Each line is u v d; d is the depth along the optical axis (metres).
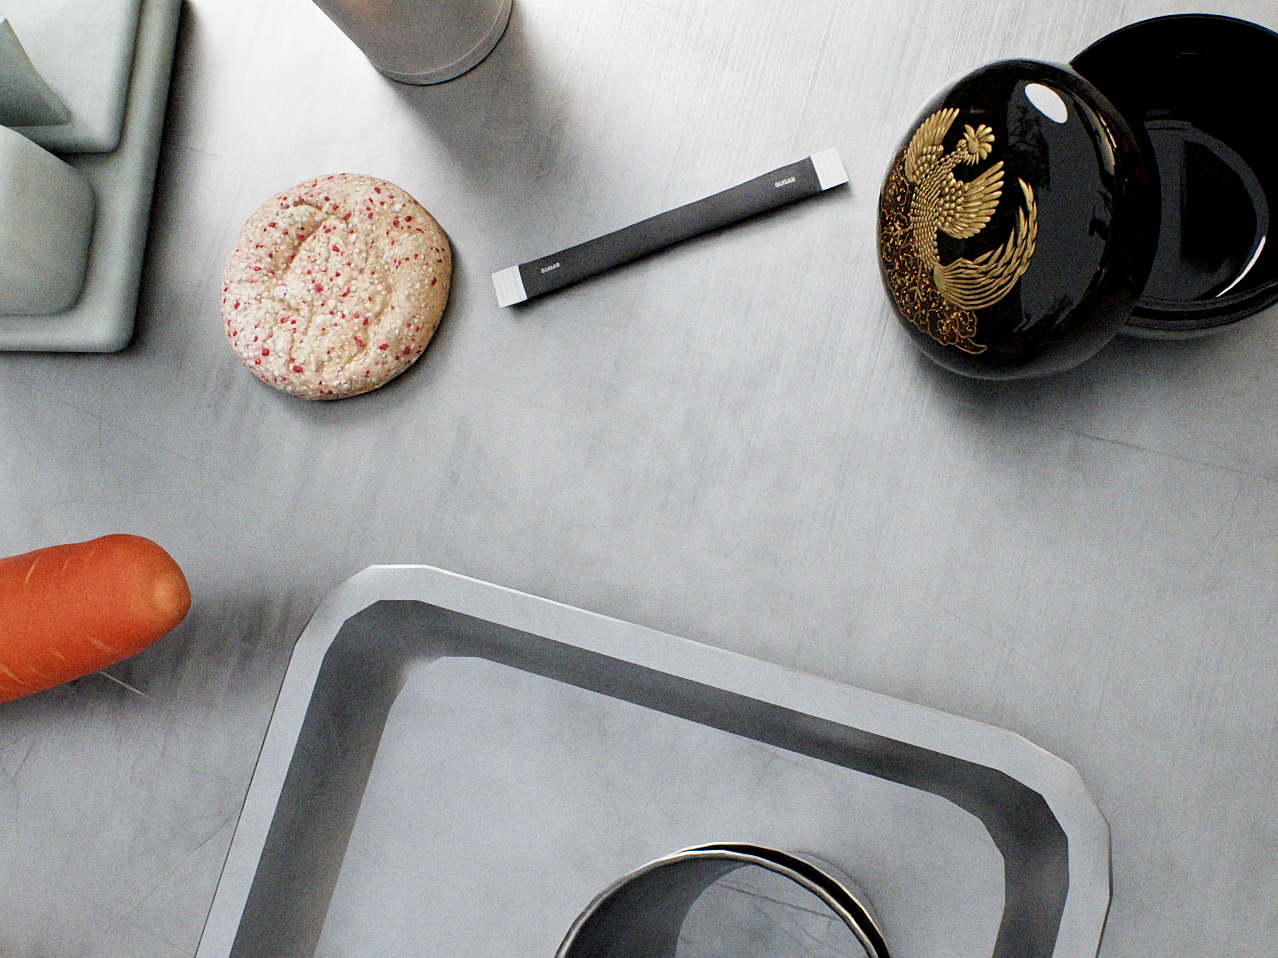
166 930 0.401
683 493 0.390
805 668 0.373
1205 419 0.361
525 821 0.381
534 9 0.430
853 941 0.328
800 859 0.276
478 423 0.408
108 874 0.409
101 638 0.348
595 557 0.392
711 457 0.390
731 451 0.389
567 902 0.375
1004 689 0.360
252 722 0.407
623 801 0.376
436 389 0.414
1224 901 0.338
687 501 0.389
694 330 0.398
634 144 0.414
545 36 0.428
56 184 0.410
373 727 0.395
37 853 0.415
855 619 0.372
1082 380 0.370
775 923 0.333
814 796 0.365
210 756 0.408
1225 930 0.337
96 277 0.430
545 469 0.401
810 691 0.342
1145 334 0.342
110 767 0.415
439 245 0.412
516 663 0.389
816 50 0.406
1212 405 0.361
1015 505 0.368
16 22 0.442
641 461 0.394
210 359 0.434
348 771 0.391
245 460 0.424
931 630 0.367
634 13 0.422
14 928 0.412
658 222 0.400
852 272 0.390
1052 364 0.333
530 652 0.382
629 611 0.387
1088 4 0.389
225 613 0.416
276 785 0.370
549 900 0.376
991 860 0.351
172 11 0.453
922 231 0.345
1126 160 0.310
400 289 0.405
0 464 0.445
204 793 0.406
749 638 0.378
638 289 0.405
